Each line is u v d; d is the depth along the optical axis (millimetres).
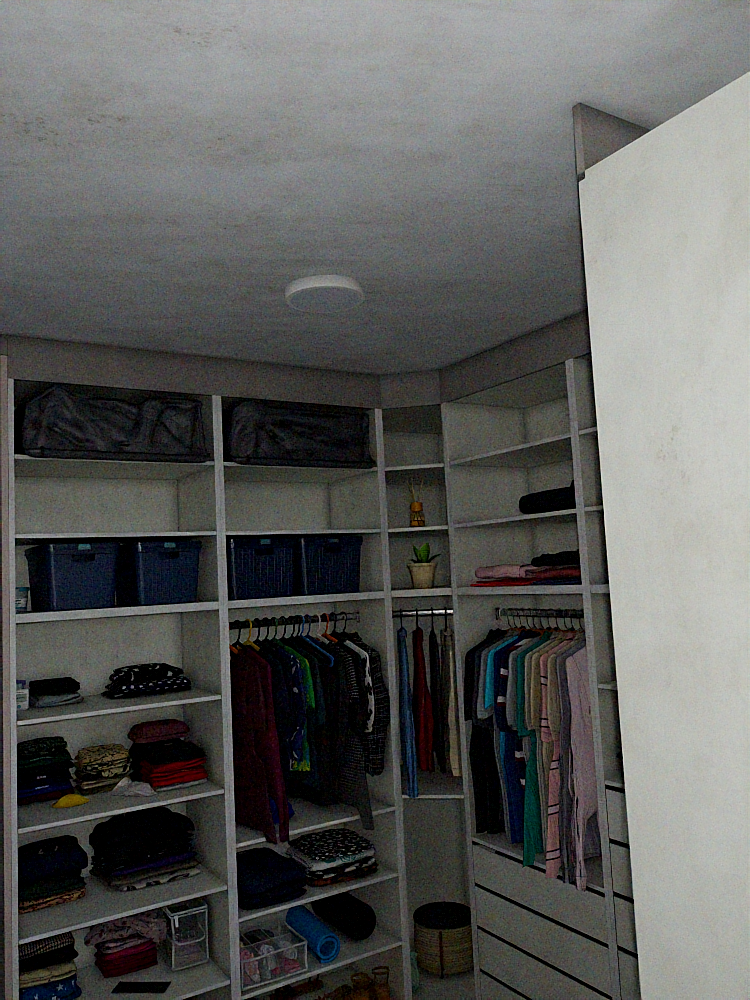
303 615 3664
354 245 2108
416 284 2415
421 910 3601
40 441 2666
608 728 2689
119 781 3008
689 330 1301
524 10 1252
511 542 3516
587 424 2790
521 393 3306
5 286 2269
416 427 3956
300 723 3130
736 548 1228
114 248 2052
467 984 3388
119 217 1882
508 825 3133
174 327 2703
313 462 3219
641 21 1291
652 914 1355
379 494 3424
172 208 1850
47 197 1769
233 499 3542
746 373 1216
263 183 1755
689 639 1297
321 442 3265
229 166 1676
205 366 3061
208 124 1519
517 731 3042
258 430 3115
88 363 2827
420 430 4044
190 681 3250
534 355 2946
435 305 2614
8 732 2569
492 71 1401
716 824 1253
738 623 1224
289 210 1890
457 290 2484
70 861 2834
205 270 2226
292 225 1971
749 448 1211
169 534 2919
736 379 1230
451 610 3591
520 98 1486
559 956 2819
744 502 1217
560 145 1659
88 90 1398
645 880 1367
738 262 1228
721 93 1255
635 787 1387
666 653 1334
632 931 2550
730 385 1238
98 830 2977
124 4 1196
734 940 1226
